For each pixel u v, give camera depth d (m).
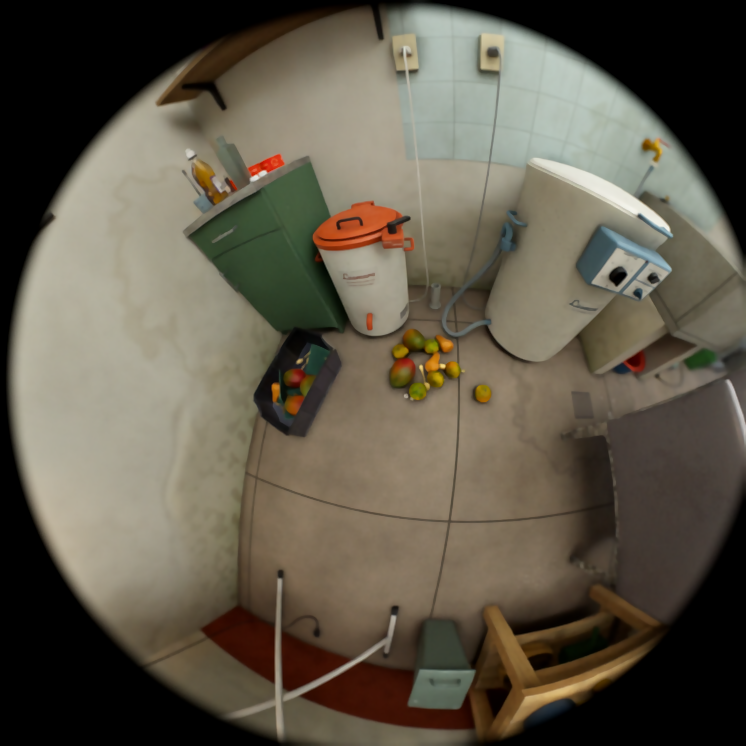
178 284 0.459
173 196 0.299
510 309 0.684
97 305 0.189
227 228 0.440
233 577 0.587
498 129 0.297
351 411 0.920
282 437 0.919
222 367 0.747
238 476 0.816
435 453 0.791
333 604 0.548
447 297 1.100
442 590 0.534
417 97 0.253
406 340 0.912
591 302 0.399
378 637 0.450
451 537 0.635
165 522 0.368
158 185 0.225
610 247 0.208
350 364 1.018
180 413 0.528
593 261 0.270
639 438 0.284
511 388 0.838
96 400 0.211
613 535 0.419
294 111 0.283
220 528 0.623
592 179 0.186
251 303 0.853
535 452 0.704
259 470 0.864
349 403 0.937
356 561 0.641
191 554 0.423
